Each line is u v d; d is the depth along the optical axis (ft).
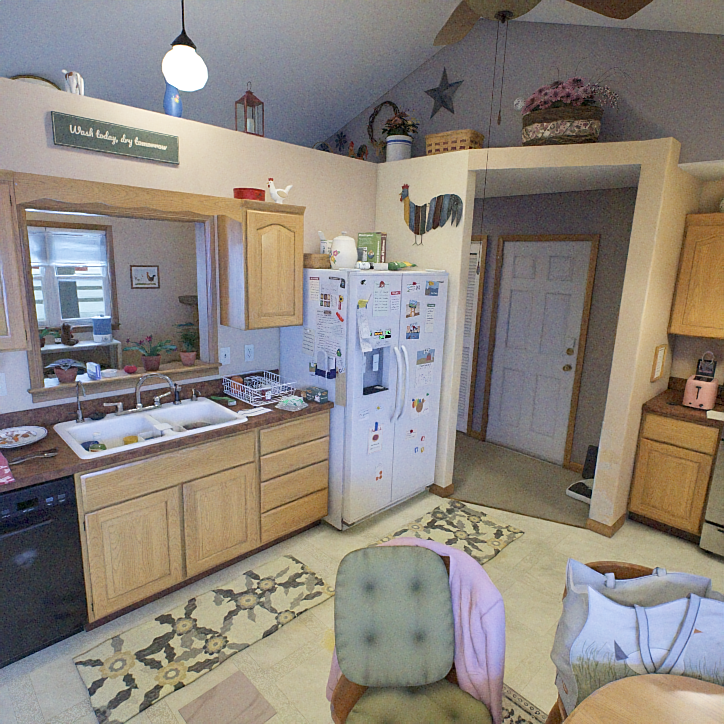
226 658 7.178
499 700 4.865
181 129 8.943
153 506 7.724
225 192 9.758
